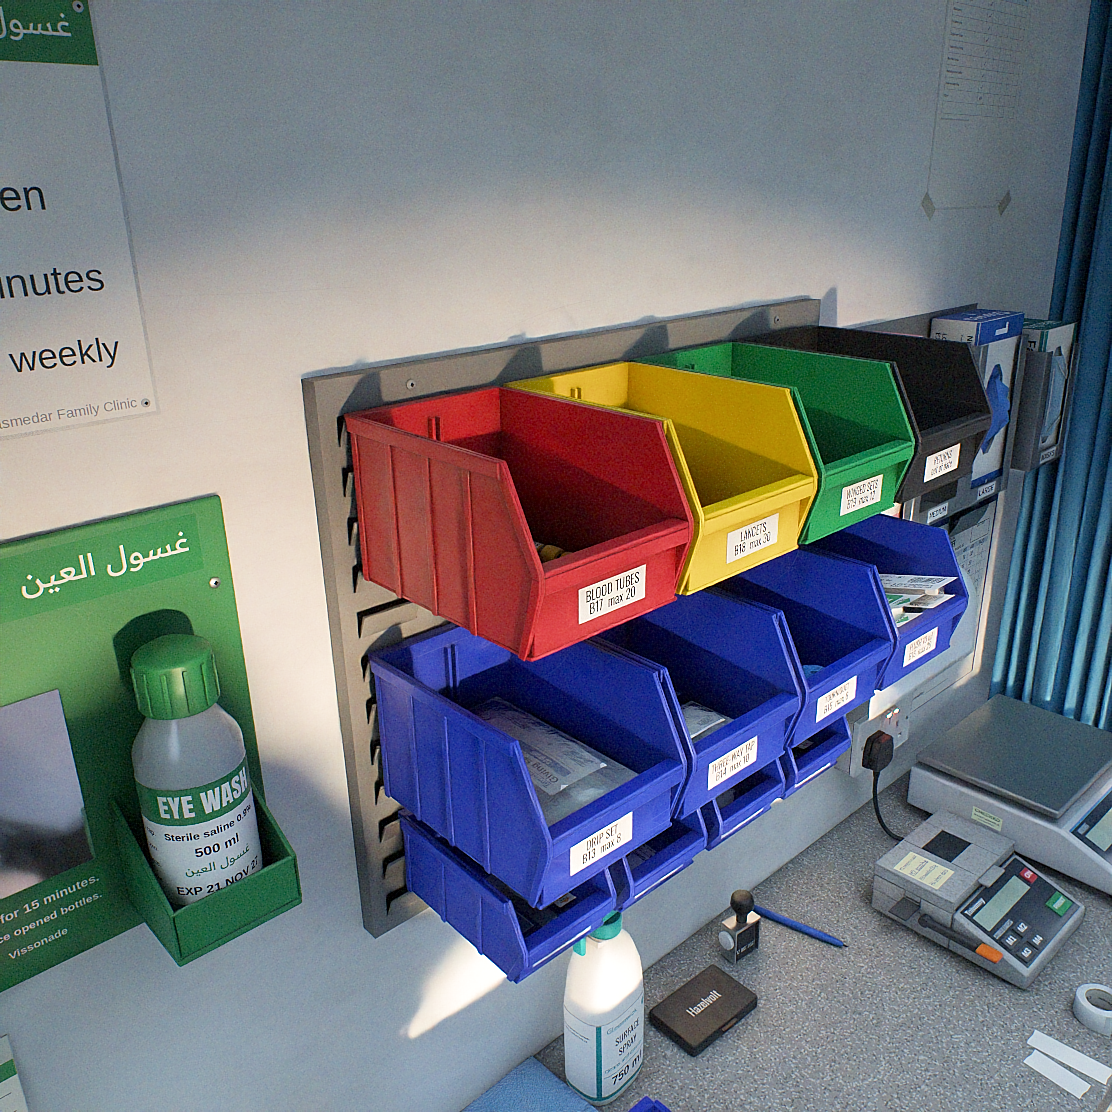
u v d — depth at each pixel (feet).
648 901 3.856
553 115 2.618
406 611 2.583
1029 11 4.154
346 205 2.281
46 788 2.109
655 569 2.224
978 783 4.559
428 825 2.793
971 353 3.115
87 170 1.887
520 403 2.529
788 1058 3.536
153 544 2.141
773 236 3.370
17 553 1.959
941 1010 3.723
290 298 2.244
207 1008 2.568
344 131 2.234
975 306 4.458
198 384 2.149
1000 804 4.498
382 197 2.338
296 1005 2.771
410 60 2.301
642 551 2.119
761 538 2.477
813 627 3.236
